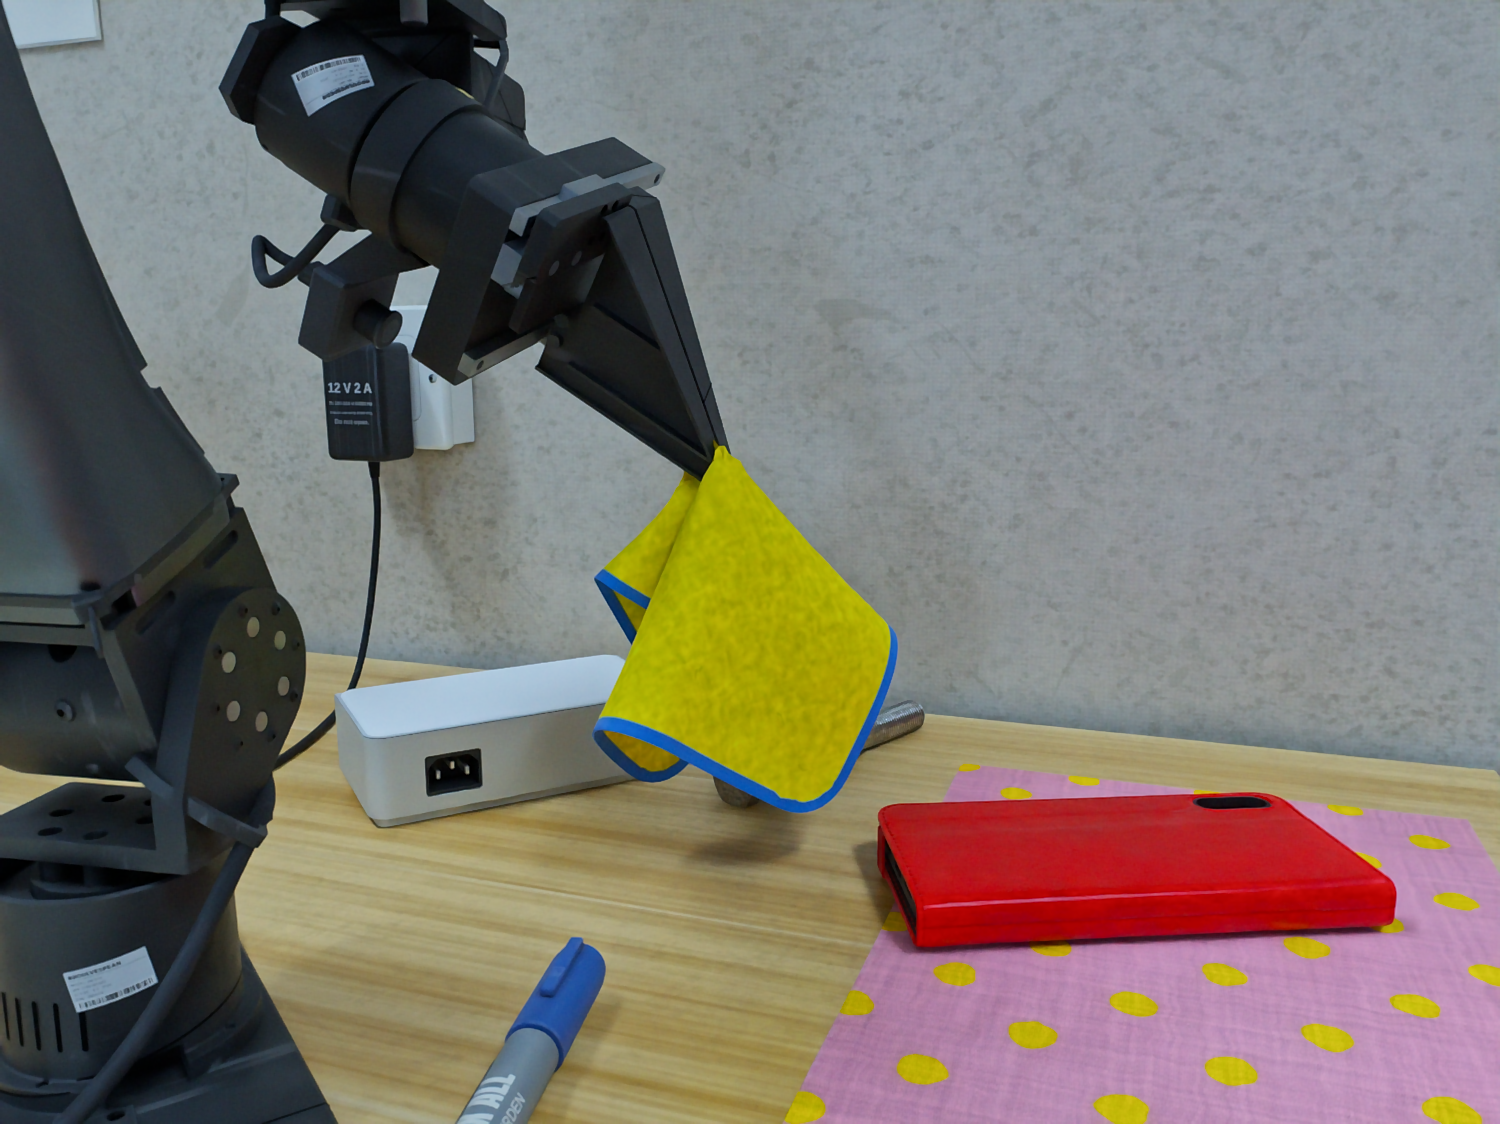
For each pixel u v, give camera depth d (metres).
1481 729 0.582
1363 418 0.575
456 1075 0.338
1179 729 0.630
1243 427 0.593
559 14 0.670
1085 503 0.625
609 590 0.465
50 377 0.270
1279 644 0.606
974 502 0.644
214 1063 0.324
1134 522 0.618
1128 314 0.601
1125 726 0.639
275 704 0.339
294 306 0.764
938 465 0.646
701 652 0.423
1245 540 0.602
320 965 0.397
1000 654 0.654
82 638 0.292
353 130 0.414
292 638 0.346
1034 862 0.423
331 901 0.442
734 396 0.678
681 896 0.445
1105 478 0.619
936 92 0.612
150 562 0.297
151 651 0.302
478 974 0.391
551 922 0.426
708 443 0.438
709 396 0.443
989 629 0.654
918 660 0.670
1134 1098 0.324
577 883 0.456
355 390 0.683
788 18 0.629
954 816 0.463
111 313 0.289
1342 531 0.587
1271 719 0.614
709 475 0.435
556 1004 0.343
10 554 0.282
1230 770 0.570
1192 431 0.601
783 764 0.445
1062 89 0.592
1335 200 0.562
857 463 0.661
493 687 0.563
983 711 0.663
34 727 0.311
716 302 0.671
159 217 0.786
